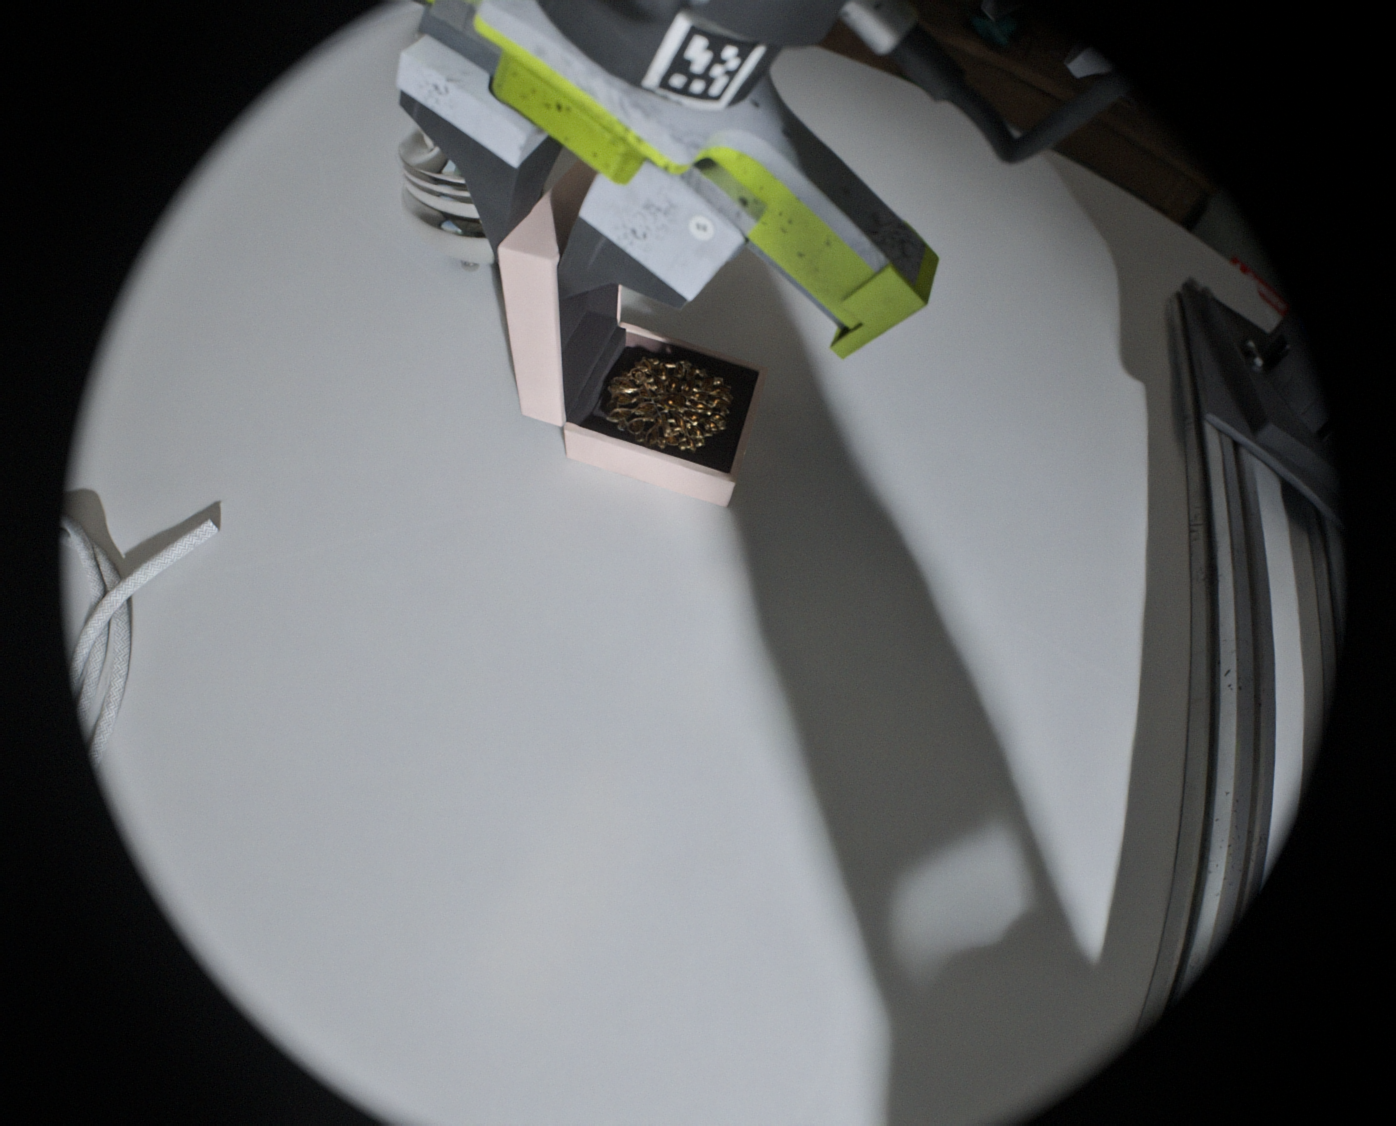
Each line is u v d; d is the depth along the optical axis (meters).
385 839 0.171
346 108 0.385
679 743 0.202
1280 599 0.296
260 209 0.309
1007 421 0.319
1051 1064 0.165
